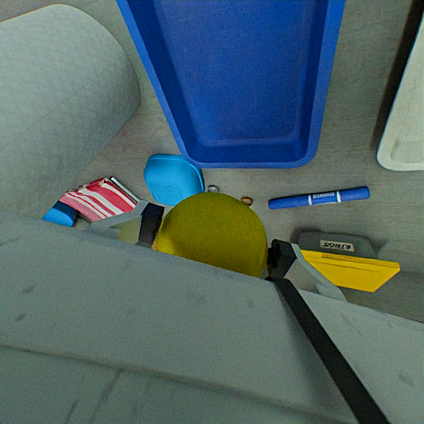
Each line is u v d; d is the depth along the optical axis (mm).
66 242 70
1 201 138
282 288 80
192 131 279
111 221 98
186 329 58
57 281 59
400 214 311
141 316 57
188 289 69
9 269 58
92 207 561
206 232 110
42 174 161
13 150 143
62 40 184
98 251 71
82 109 186
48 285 57
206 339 57
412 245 359
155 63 203
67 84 176
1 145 138
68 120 175
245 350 57
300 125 238
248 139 274
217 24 189
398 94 169
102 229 91
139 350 50
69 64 181
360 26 170
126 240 109
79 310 54
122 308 57
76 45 191
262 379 53
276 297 76
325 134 245
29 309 51
